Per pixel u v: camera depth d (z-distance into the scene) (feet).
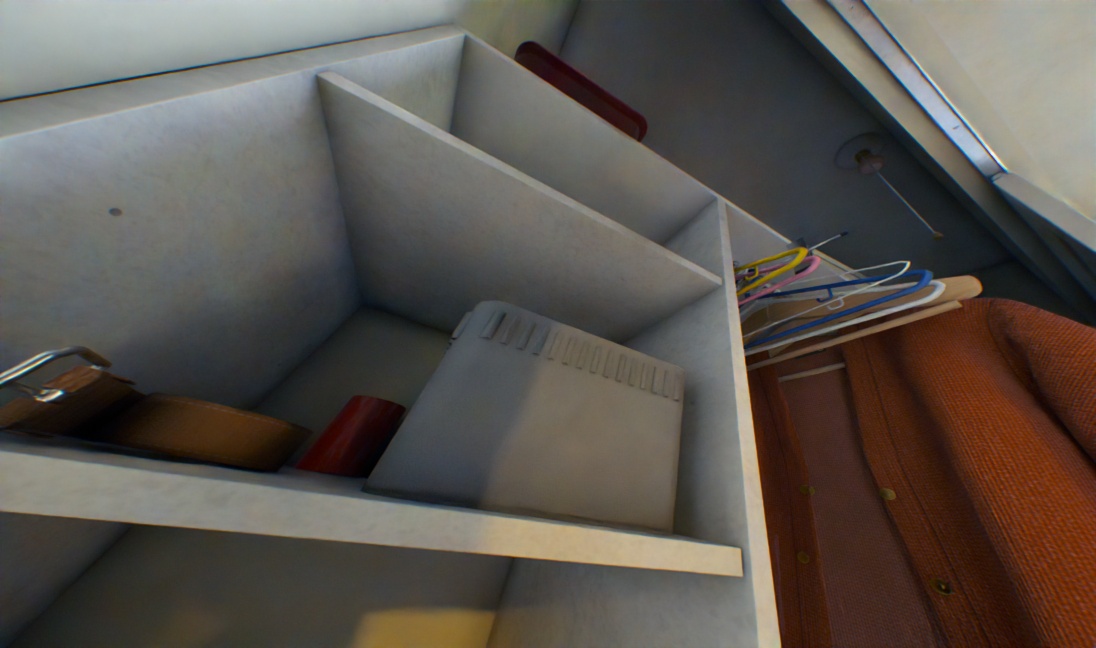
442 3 1.103
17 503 0.289
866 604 1.121
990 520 0.838
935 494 1.063
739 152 3.391
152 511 0.322
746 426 0.820
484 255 1.236
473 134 1.555
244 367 1.116
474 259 1.267
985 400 1.001
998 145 1.935
